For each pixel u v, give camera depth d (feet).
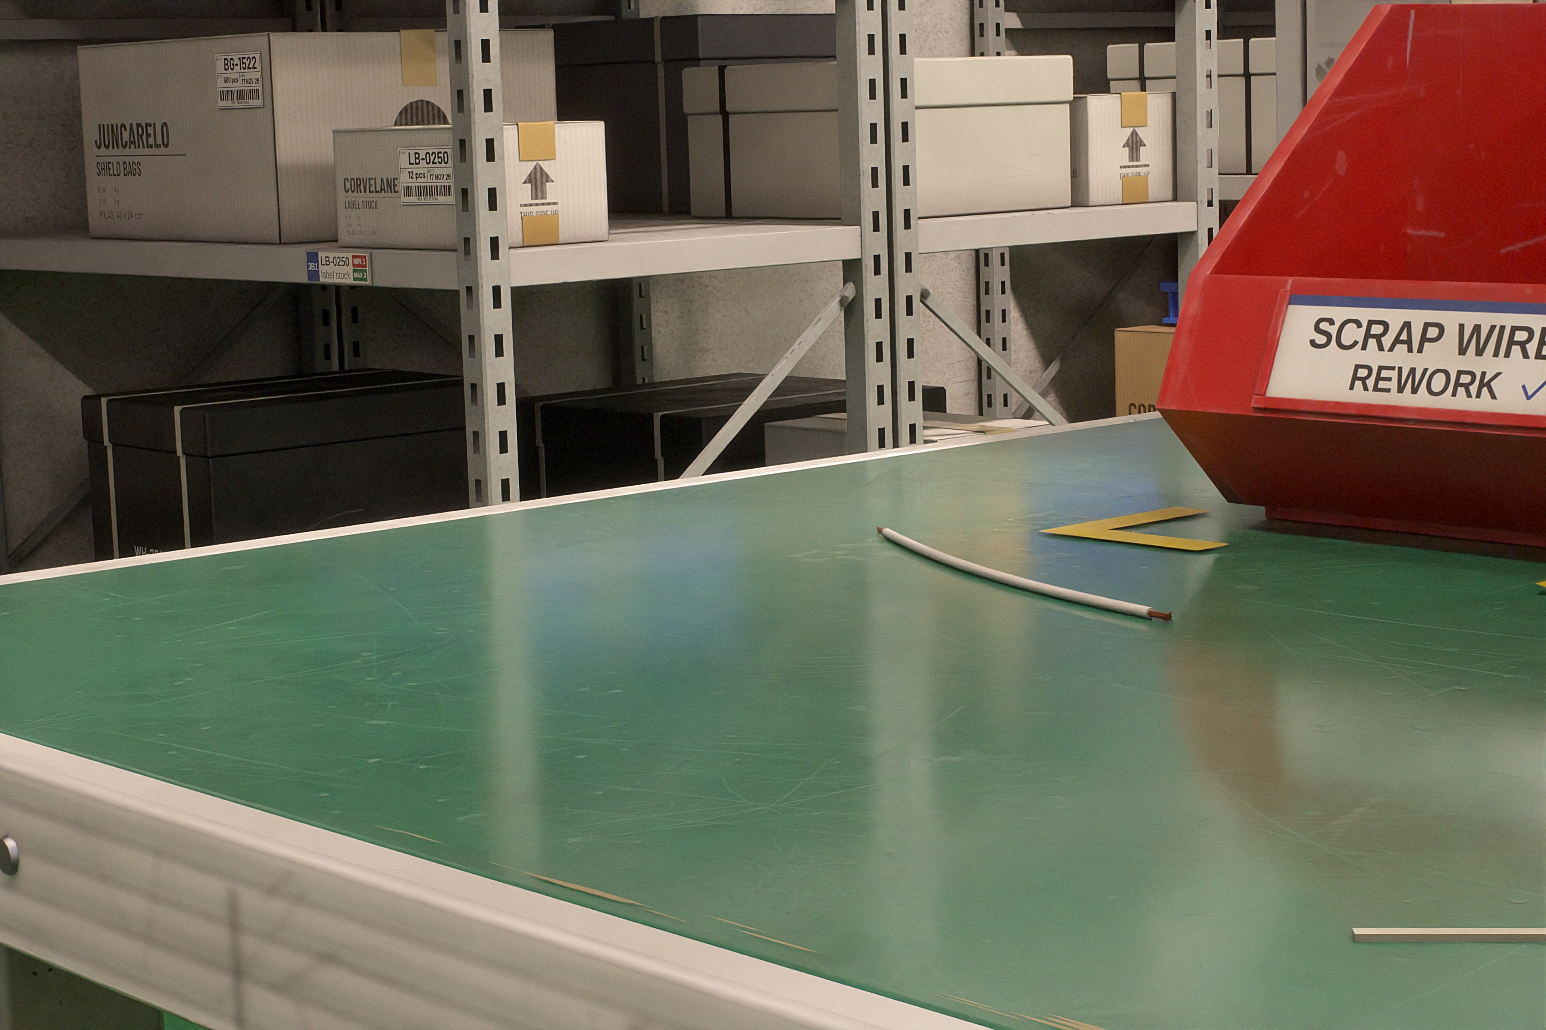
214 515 11.564
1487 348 2.086
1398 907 1.241
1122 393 16.407
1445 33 2.478
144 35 13.168
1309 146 2.369
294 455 11.777
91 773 1.569
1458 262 2.518
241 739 1.649
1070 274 17.593
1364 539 2.238
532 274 9.960
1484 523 2.176
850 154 10.952
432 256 10.005
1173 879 1.296
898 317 11.109
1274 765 1.506
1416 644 1.816
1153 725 1.610
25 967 2.067
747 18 12.667
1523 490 2.107
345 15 13.814
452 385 12.245
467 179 9.785
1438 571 2.082
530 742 1.617
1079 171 12.030
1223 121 15.682
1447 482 2.155
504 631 1.962
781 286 16.054
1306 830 1.373
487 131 9.766
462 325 9.904
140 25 13.150
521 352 14.912
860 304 11.007
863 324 11.008
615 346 15.316
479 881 1.325
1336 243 2.403
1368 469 2.200
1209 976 1.153
